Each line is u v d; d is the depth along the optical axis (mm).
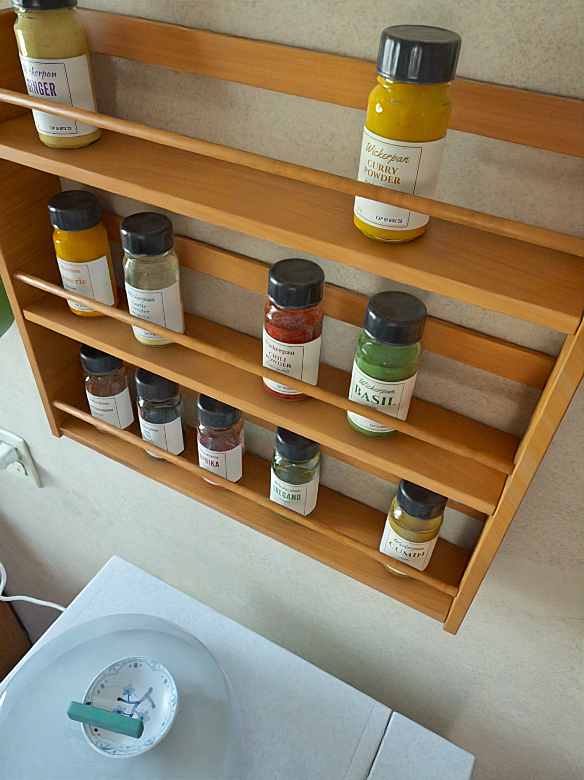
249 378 491
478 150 351
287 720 641
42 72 393
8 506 1112
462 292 324
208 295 531
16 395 828
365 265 344
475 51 322
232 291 514
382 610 697
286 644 879
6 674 1623
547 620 566
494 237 361
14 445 919
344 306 456
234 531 756
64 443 844
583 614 538
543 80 315
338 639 791
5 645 1555
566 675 602
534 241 291
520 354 408
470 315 417
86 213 478
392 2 328
